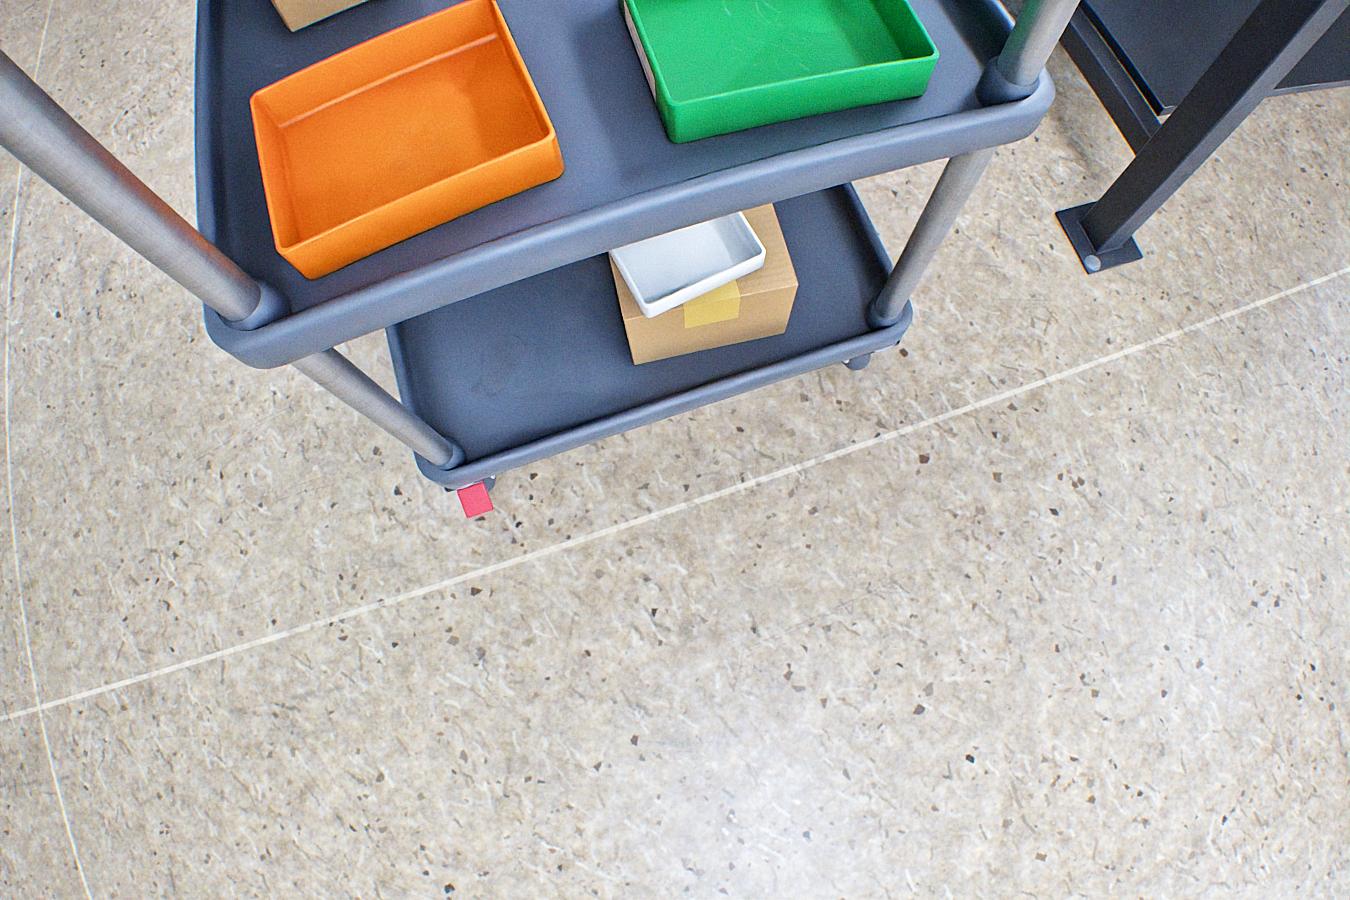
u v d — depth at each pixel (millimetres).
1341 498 836
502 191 386
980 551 838
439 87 413
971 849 757
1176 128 686
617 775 789
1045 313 906
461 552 852
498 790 787
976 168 463
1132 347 893
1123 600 818
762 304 659
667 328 665
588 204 393
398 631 831
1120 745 777
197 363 919
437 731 804
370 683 817
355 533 860
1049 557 833
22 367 931
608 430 706
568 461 874
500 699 812
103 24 1107
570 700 810
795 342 738
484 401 731
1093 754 776
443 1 435
